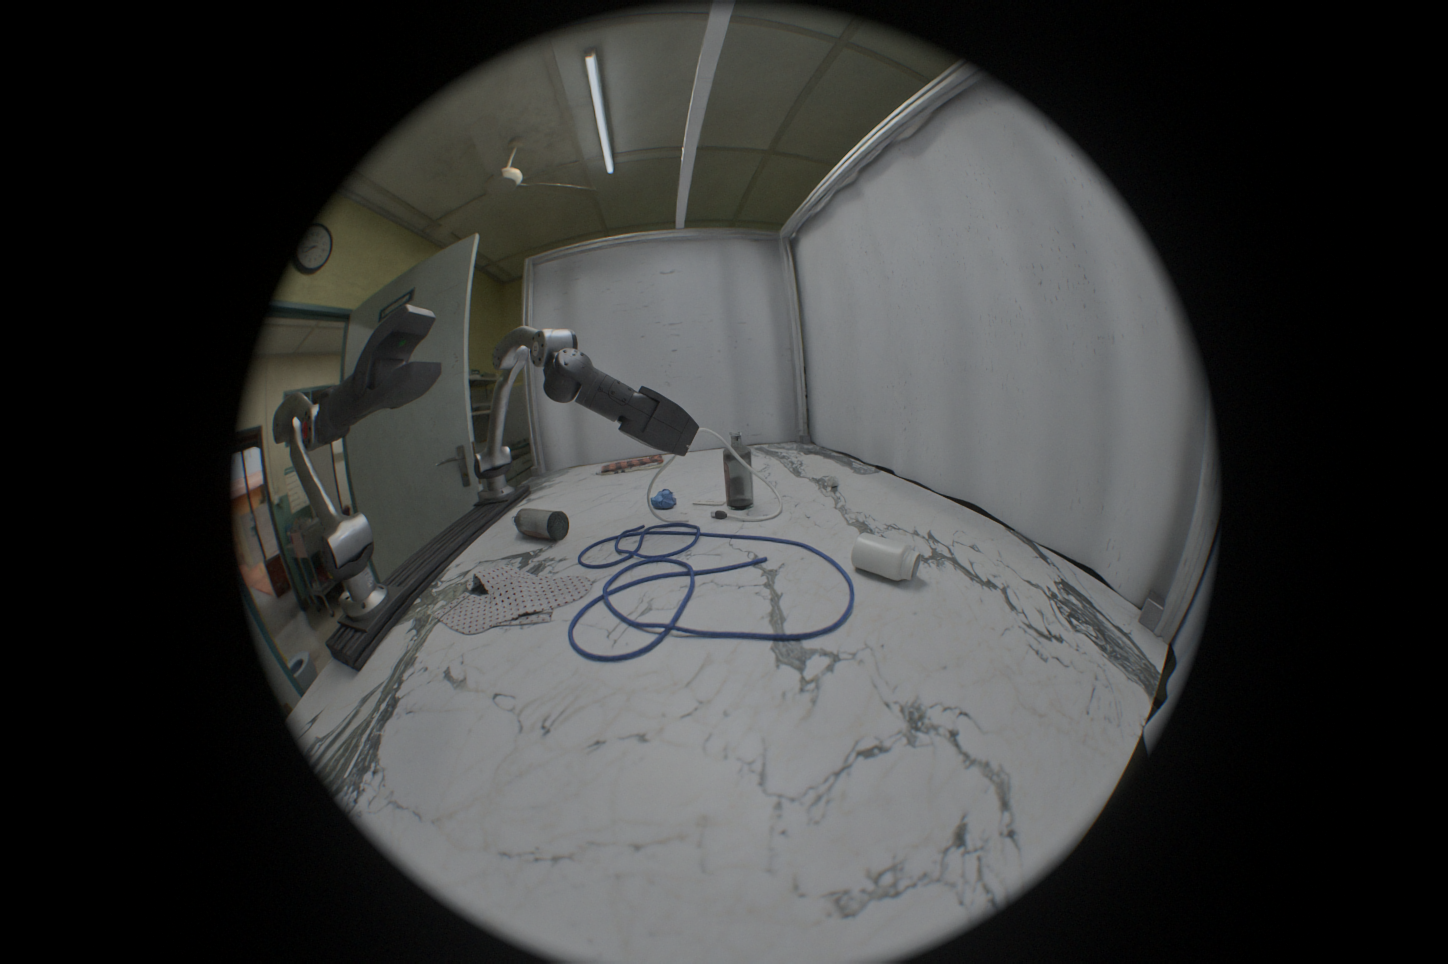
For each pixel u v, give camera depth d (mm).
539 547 566
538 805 124
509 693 231
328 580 1152
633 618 364
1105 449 226
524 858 71
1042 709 131
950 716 178
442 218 957
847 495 722
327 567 168
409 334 196
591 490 938
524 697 231
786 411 1445
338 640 157
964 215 349
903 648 271
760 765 179
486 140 364
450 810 79
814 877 81
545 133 683
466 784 114
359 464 868
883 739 180
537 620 348
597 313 1199
